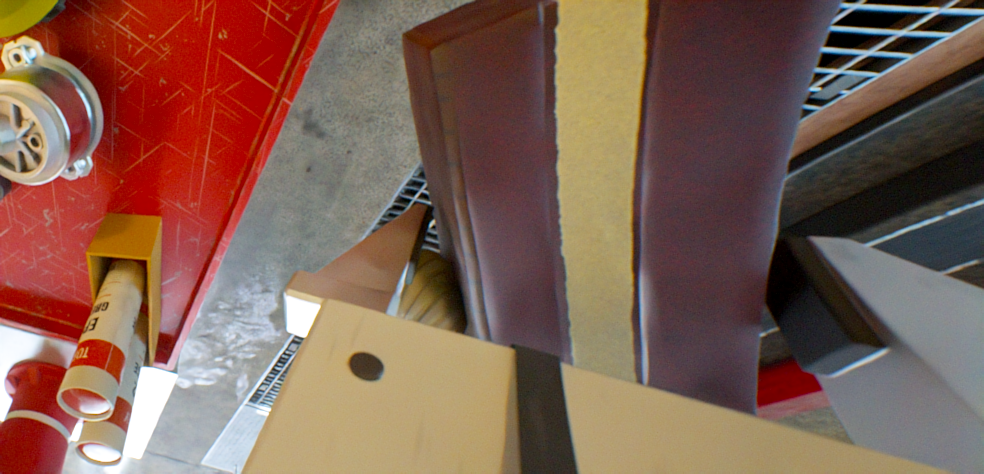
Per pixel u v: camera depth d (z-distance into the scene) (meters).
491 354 0.070
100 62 0.380
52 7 0.319
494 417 0.062
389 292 0.097
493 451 0.059
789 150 0.073
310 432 0.067
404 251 0.111
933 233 1.013
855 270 0.083
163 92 0.387
